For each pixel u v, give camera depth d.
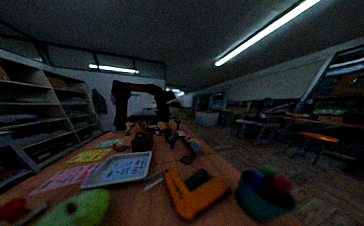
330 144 1.751
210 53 1.468
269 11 0.795
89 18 0.905
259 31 0.997
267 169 0.136
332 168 1.059
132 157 0.285
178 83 3.672
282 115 1.574
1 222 0.130
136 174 0.220
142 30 1.038
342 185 0.830
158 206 0.156
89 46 1.364
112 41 1.239
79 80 1.467
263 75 2.037
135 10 0.815
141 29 1.024
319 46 1.234
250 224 0.135
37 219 0.135
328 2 0.716
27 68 0.947
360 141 1.956
